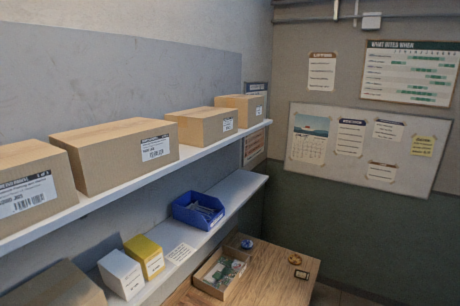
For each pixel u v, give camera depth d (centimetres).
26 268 52.8
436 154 142.8
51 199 39.1
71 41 54.7
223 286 129.5
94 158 46.4
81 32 56.4
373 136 162.6
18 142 46.5
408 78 140.2
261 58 168.7
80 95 60.1
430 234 157.8
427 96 137.0
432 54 128.9
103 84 65.8
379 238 180.4
